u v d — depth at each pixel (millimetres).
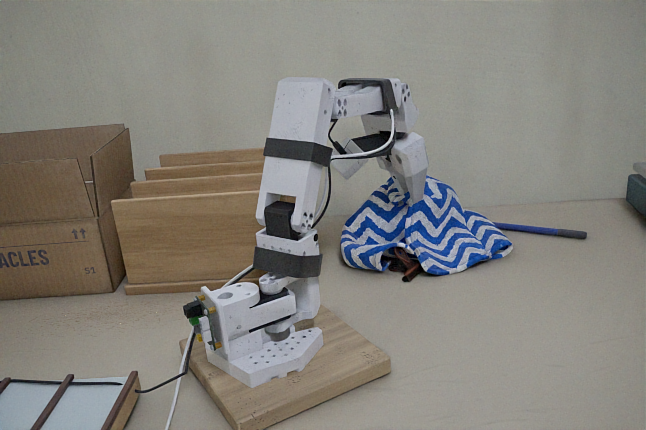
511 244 786
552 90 916
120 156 836
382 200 840
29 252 776
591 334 620
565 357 589
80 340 693
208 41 916
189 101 950
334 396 560
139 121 965
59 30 921
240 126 960
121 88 948
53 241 770
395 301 714
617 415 510
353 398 559
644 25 878
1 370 651
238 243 754
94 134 886
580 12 876
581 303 676
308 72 925
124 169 854
